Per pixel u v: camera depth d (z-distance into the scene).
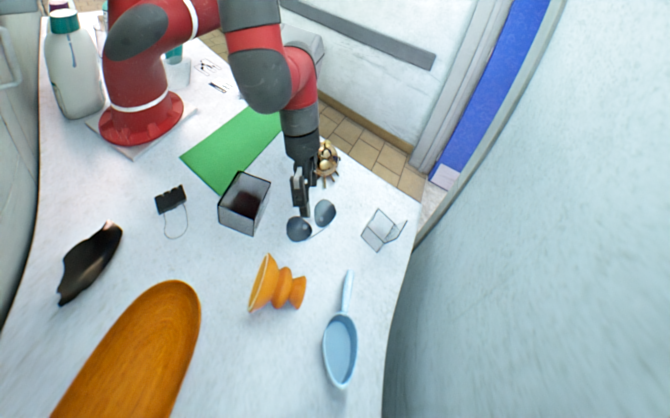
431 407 0.186
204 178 0.417
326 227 0.378
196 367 0.191
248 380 0.190
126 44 0.359
